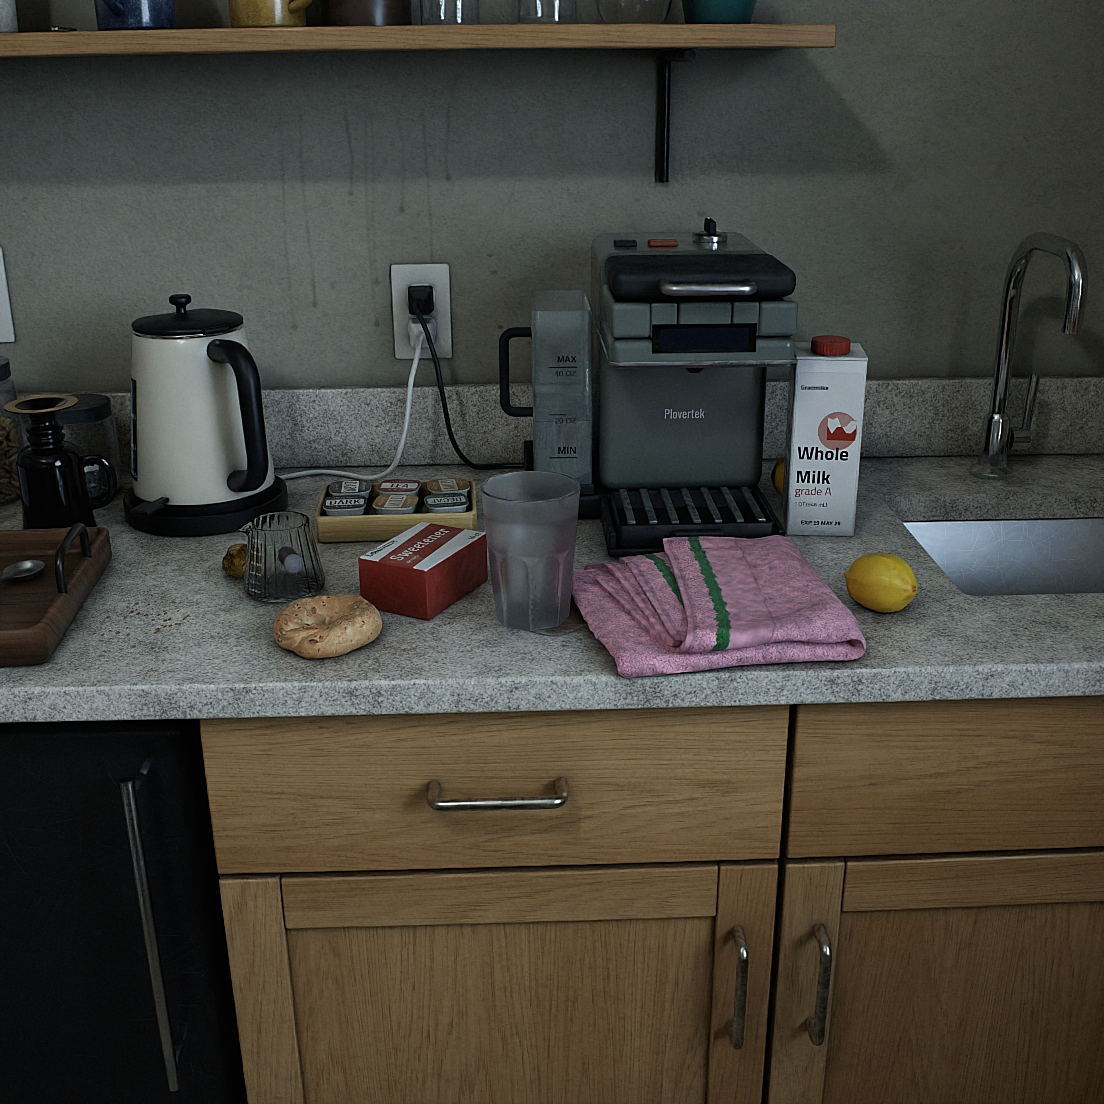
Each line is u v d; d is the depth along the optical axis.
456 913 1.172
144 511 1.343
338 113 1.485
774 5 1.462
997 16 1.475
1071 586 1.550
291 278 1.551
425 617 1.176
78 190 1.503
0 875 1.176
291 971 1.197
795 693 1.084
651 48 1.364
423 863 1.152
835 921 1.193
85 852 1.170
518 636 1.146
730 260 1.273
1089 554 1.539
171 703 1.064
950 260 1.575
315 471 1.585
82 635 1.152
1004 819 1.161
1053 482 1.546
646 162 1.519
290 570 1.157
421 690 1.069
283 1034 1.215
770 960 1.206
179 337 1.339
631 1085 1.263
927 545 1.527
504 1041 1.236
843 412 1.327
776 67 1.486
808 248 1.563
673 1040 1.244
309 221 1.528
